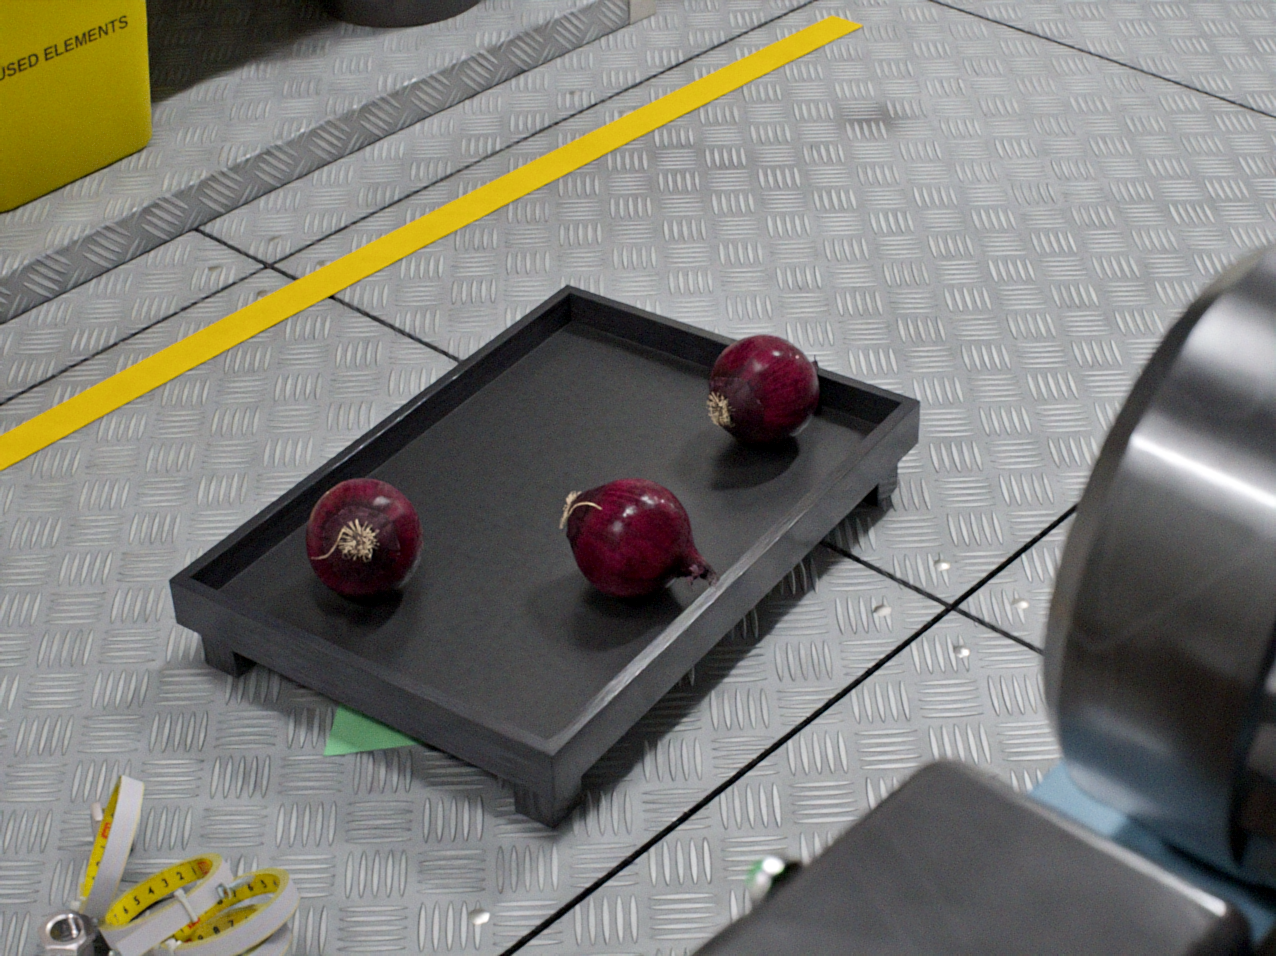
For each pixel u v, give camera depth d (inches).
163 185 75.17
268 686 56.50
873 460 59.82
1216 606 18.18
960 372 67.67
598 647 54.54
